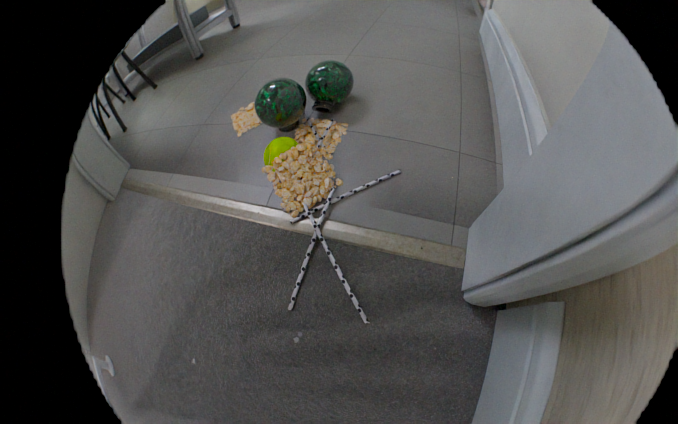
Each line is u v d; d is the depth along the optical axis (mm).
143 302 313
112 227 367
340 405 282
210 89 520
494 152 426
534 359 198
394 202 384
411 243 359
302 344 311
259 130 442
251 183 397
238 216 373
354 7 720
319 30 619
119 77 366
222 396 272
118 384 221
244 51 597
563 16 154
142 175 418
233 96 494
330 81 381
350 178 399
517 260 193
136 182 409
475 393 286
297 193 360
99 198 354
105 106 820
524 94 324
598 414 85
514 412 191
